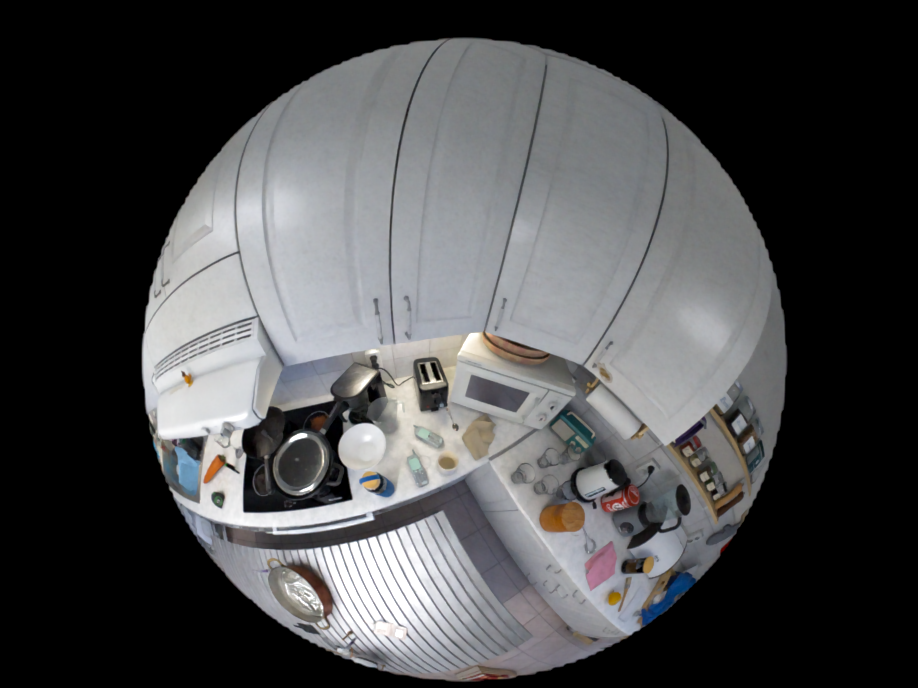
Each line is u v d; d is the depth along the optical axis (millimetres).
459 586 294
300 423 545
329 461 429
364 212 191
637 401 337
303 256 180
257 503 206
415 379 752
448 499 1097
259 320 182
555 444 732
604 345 417
